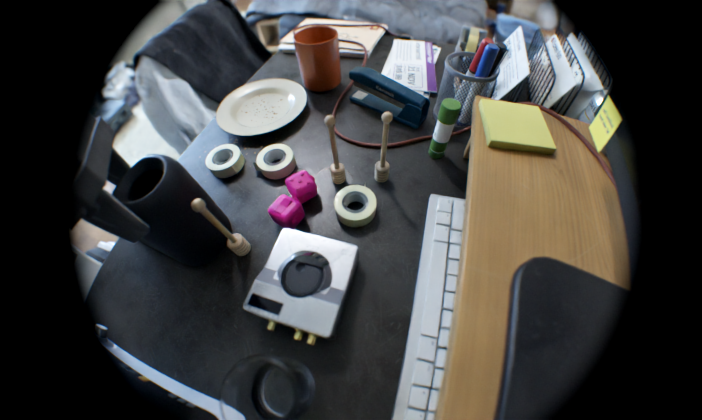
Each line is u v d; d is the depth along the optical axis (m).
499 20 1.945
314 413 0.220
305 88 0.491
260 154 0.372
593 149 0.257
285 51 0.575
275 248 0.276
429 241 0.299
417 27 1.291
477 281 0.192
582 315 0.161
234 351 0.250
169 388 0.207
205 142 0.420
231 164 0.363
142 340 0.253
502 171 0.248
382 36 0.606
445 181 0.358
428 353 0.231
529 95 0.440
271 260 0.268
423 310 0.258
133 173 0.224
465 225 0.224
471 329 0.174
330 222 0.329
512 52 0.433
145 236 0.227
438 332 0.245
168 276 0.295
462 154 0.384
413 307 0.264
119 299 0.278
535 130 0.266
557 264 0.182
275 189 0.360
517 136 0.261
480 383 0.155
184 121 0.656
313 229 0.324
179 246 0.254
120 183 0.214
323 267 0.256
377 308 0.271
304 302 0.237
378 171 0.341
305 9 1.396
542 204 0.226
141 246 0.318
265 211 0.341
